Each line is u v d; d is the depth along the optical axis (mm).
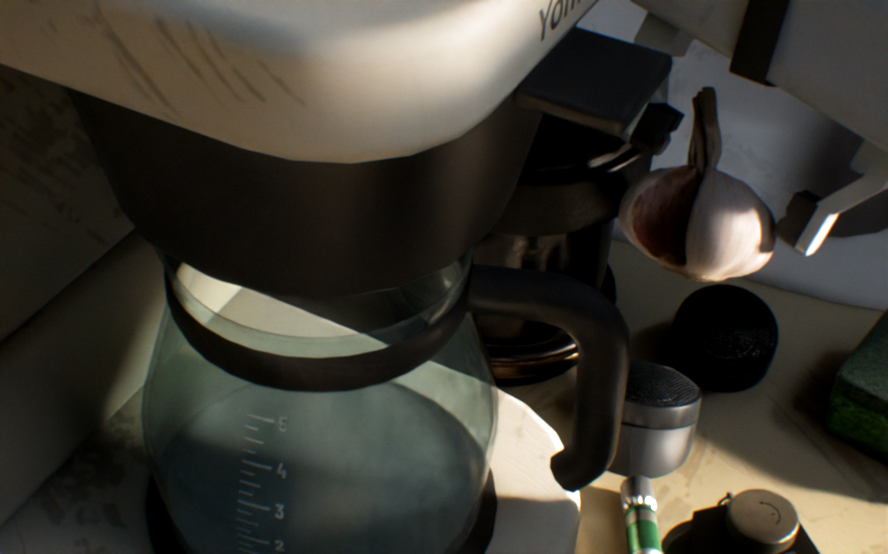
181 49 250
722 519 436
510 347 545
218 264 327
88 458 468
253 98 249
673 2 455
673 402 519
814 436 549
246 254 320
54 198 404
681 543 440
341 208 301
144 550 438
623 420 519
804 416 558
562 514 460
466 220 330
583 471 425
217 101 253
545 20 279
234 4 247
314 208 301
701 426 550
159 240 336
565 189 484
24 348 416
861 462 538
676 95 959
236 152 291
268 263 319
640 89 303
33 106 379
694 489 523
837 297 617
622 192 503
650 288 619
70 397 449
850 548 502
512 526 455
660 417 517
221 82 250
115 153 318
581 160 487
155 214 327
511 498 465
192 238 324
